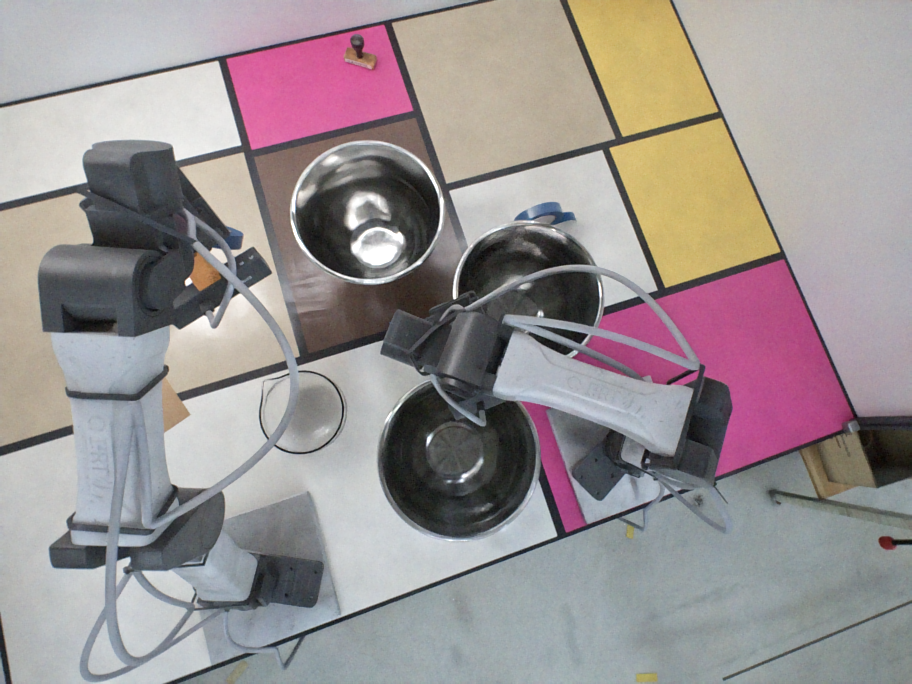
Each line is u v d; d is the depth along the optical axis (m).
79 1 0.791
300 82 0.979
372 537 0.838
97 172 0.372
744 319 0.963
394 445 0.775
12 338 0.849
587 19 1.058
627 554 1.579
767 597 1.590
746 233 0.996
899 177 0.747
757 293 0.975
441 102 0.995
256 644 0.783
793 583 1.604
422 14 1.028
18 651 0.767
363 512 0.844
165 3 0.838
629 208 0.986
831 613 1.597
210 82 0.963
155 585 0.799
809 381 0.950
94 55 0.888
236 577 0.626
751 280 0.979
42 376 0.842
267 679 1.436
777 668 1.553
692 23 1.049
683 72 1.053
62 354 0.365
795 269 0.982
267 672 1.440
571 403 0.457
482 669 1.486
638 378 0.504
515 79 1.018
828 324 0.946
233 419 0.854
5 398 0.831
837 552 1.634
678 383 0.929
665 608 1.559
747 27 0.923
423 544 0.842
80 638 0.777
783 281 0.984
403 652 1.477
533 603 1.531
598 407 0.453
